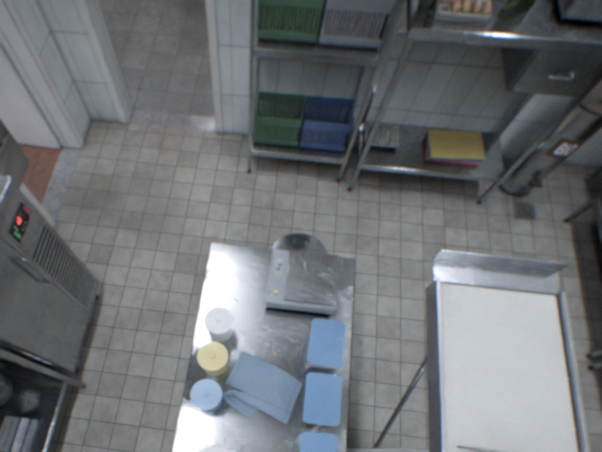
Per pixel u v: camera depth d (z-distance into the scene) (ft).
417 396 5.751
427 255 6.540
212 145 7.357
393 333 6.082
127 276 6.444
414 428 5.598
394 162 6.355
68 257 4.922
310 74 6.111
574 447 2.669
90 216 6.843
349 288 3.193
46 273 4.442
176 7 8.676
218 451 2.710
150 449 5.525
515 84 4.724
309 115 6.567
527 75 4.599
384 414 5.667
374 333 6.084
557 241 6.614
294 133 6.651
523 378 2.832
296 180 7.074
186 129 7.493
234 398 2.883
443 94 6.144
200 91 7.822
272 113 6.904
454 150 6.238
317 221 6.778
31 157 7.289
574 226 6.711
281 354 3.009
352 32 4.775
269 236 6.683
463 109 6.348
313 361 2.700
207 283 3.216
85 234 6.720
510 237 6.646
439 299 3.001
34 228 4.107
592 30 4.197
